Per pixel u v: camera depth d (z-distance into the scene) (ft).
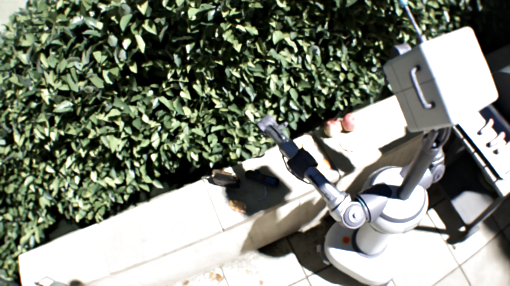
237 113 5.115
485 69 1.978
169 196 4.890
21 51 3.202
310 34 4.701
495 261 5.219
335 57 5.425
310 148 5.034
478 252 5.405
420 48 1.936
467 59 1.956
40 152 4.101
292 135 7.165
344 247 5.098
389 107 5.312
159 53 4.102
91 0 3.185
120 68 3.873
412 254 5.660
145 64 4.145
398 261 4.840
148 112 4.471
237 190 4.828
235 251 5.752
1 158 3.833
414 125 2.355
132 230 4.643
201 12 3.585
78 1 3.268
